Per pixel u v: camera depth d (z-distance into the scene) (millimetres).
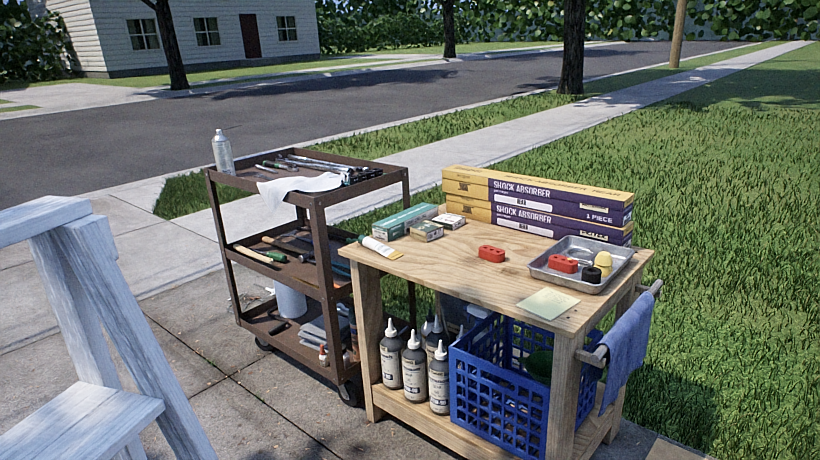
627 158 5162
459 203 1781
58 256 746
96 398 810
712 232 3302
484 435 1497
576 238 1501
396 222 1629
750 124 6563
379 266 1460
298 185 1658
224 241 2080
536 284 1310
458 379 1646
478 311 1688
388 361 1678
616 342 1190
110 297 746
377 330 1712
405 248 1555
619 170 4775
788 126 6375
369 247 1545
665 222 3508
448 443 1575
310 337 2014
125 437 737
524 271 1381
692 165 4764
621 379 1308
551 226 1566
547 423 1322
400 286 2786
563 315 1166
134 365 793
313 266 1956
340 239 2165
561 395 1212
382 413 1840
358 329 1682
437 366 1542
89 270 737
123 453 905
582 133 6440
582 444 1469
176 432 831
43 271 769
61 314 798
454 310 1849
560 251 1475
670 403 1802
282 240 2213
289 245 2096
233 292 2130
